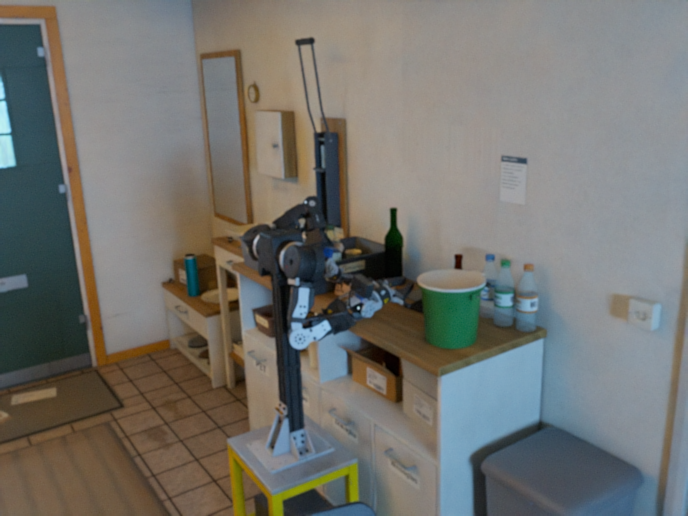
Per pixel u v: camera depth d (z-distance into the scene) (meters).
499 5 2.001
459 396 1.914
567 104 1.865
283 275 1.987
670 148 1.638
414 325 2.140
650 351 1.789
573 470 1.845
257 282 2.730
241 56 3.494
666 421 1.787
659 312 1.739
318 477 2.097
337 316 1.897
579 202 1.892
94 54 3.672
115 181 3.885
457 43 2.175
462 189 2.283
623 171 1.758
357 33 2.617
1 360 3.738
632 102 1.700
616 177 1.778
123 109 3.824
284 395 2.161
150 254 4.102
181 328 4.280
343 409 2.359
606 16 1.716
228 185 3.884
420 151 2.431
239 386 3.725
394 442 2.119
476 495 2.061
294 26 2.999
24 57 3.483
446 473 1.955
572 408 2.053
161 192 4.058
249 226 3.565
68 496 2.779
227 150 3.804
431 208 2.438
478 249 2.272
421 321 2.172
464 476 2.007
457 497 2.009
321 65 2.873
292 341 1.885
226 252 3.368
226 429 3.275
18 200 3.613
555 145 1.925
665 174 1.661
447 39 2.210
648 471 1.864
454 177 2.305
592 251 1.886
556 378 2.085
